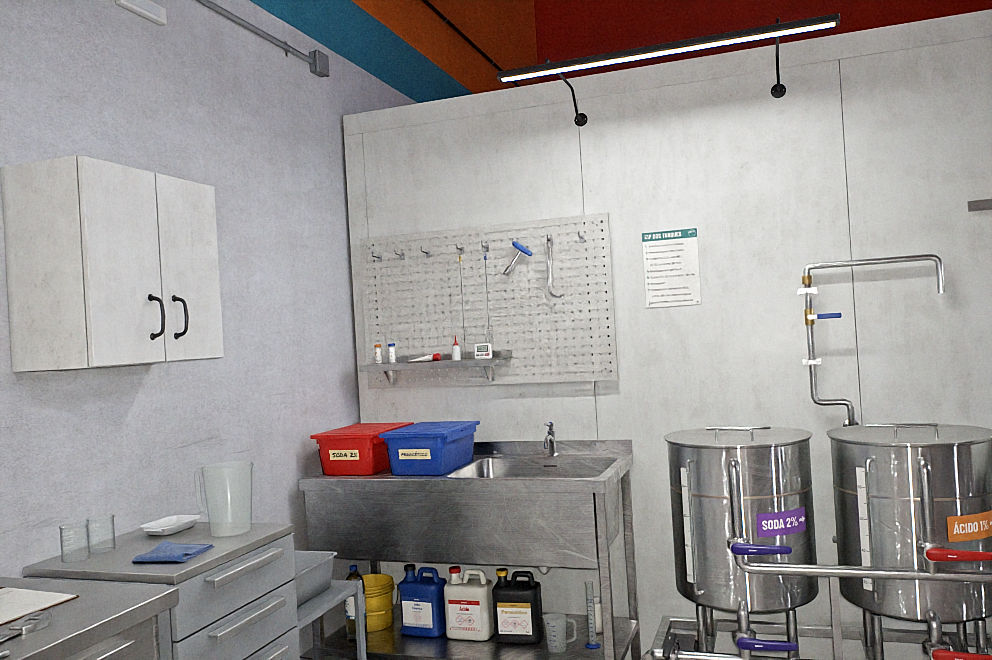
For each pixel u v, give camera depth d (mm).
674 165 3371
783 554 2699
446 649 3194
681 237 3362
